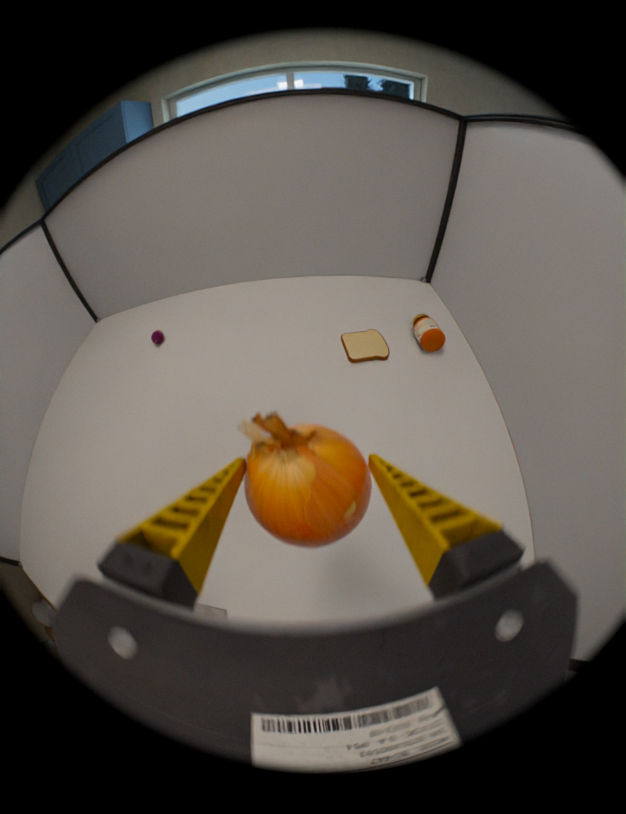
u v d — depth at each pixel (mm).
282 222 597
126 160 233
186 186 415
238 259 701
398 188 485
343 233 643
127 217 426
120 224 436
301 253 707
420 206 531
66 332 569
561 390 274
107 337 675
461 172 369
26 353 342
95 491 350
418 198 506
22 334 303
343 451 117
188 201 464
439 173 410
